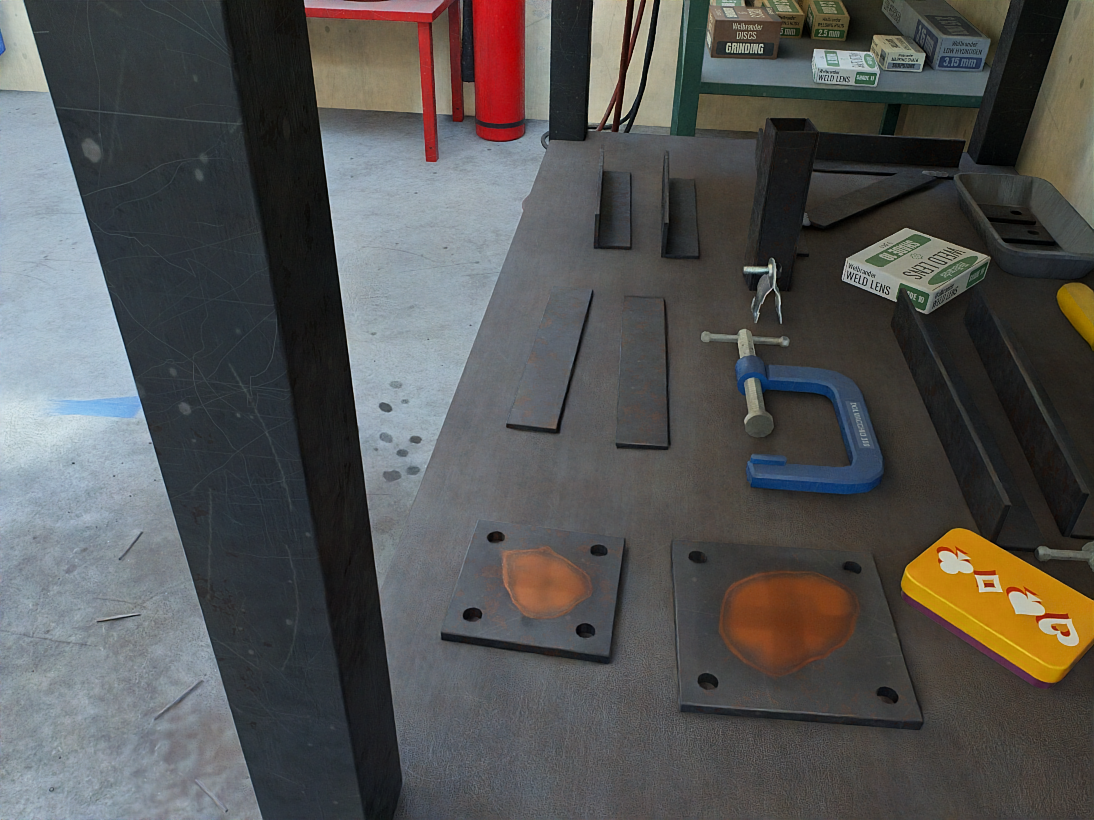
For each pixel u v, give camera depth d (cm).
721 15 154.9
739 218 104.8
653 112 226.7
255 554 30.7
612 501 64.1
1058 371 78.8
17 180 193.7
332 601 32.0
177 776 80.5
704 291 90.0
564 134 125.5
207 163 22.7
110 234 24.2
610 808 45.2
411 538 60.8
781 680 50.7
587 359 79.4
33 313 147.4
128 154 22.8
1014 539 60.7
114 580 99.7
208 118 22.0
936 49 150.6
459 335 143.4
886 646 52.8
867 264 89.7
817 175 116.2
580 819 44.7
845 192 111.7
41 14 21.1
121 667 90.1
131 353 26.4
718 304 87.9
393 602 56.1
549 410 72.2
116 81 21.8
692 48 141.4
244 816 77.6
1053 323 85.7
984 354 79.3
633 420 71.2
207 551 30.9
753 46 154.5
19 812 77.6
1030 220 102.9
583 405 73.7
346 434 31.9
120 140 22.6
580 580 56.7
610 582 56.6
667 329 83.8
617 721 49.3
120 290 25.2
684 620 54.2
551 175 115.1
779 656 52.0
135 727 84.5
